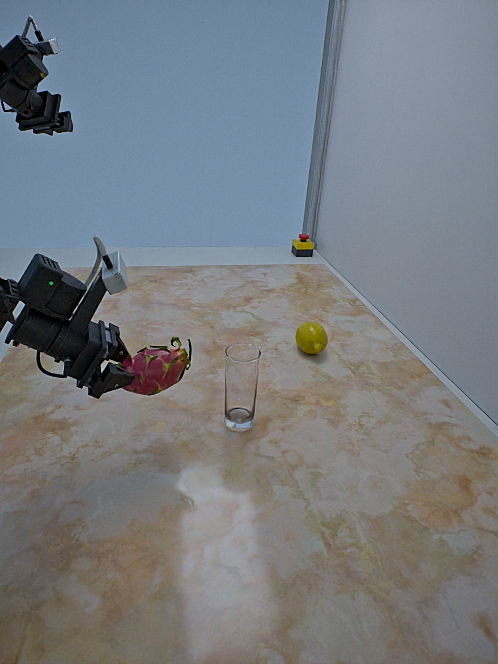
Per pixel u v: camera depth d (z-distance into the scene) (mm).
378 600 553
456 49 940
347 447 793
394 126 1193
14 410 829
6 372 934
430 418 881
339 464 755
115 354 689
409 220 1144
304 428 832
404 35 1127
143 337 1099
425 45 1044
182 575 566
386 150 1240
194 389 920
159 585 553
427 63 1040
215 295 1353
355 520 656
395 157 1196
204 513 651
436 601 556
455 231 971
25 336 577
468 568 598
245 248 1786
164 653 487
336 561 596
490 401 892
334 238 1629
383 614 538
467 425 869
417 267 1119
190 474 716
